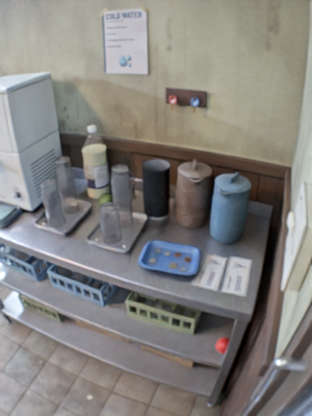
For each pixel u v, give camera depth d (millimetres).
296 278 418
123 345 1435
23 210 1235
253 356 795
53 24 1060
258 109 976
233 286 886
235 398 866
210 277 920
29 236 1093
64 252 1023
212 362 1023
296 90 885
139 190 1341
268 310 787
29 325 1512
